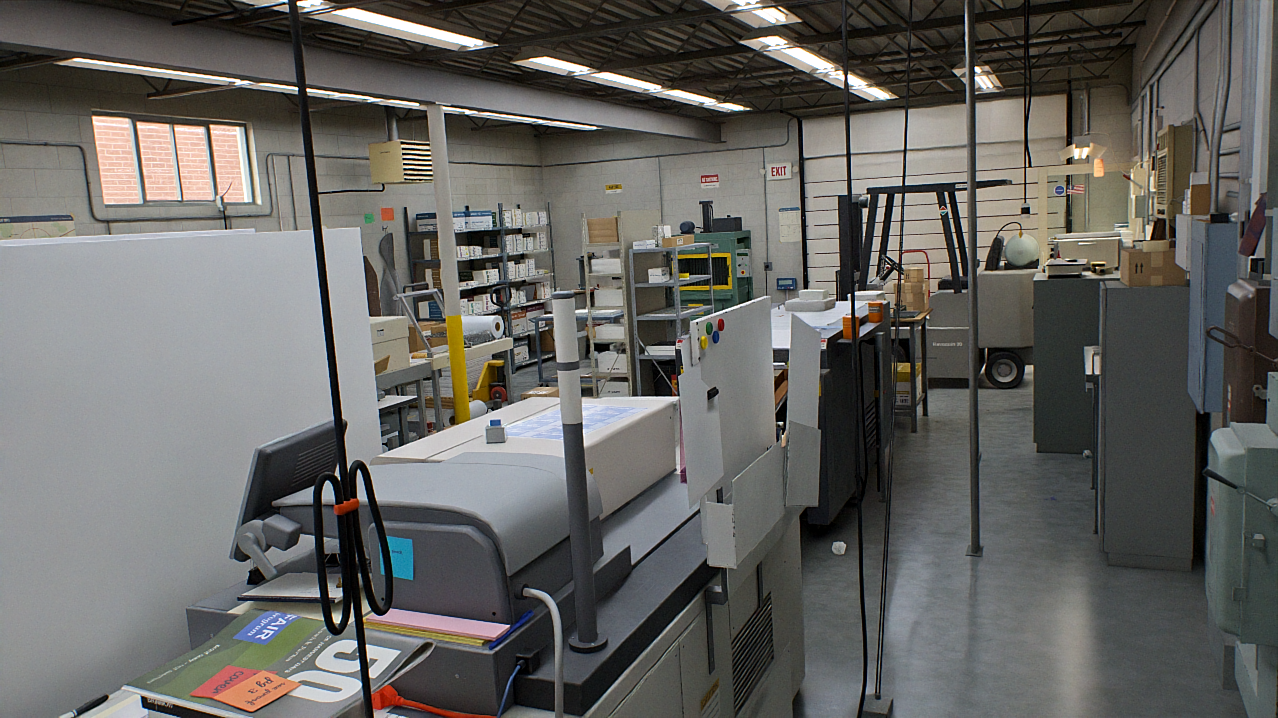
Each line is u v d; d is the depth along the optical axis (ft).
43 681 5.901
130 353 6.461
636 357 28.951
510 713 5.465
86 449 6.165
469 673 5.433
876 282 31.876
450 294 23.166
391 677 4.105
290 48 18.490
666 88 29.415
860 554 11.216
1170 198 16.814
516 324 40.096
